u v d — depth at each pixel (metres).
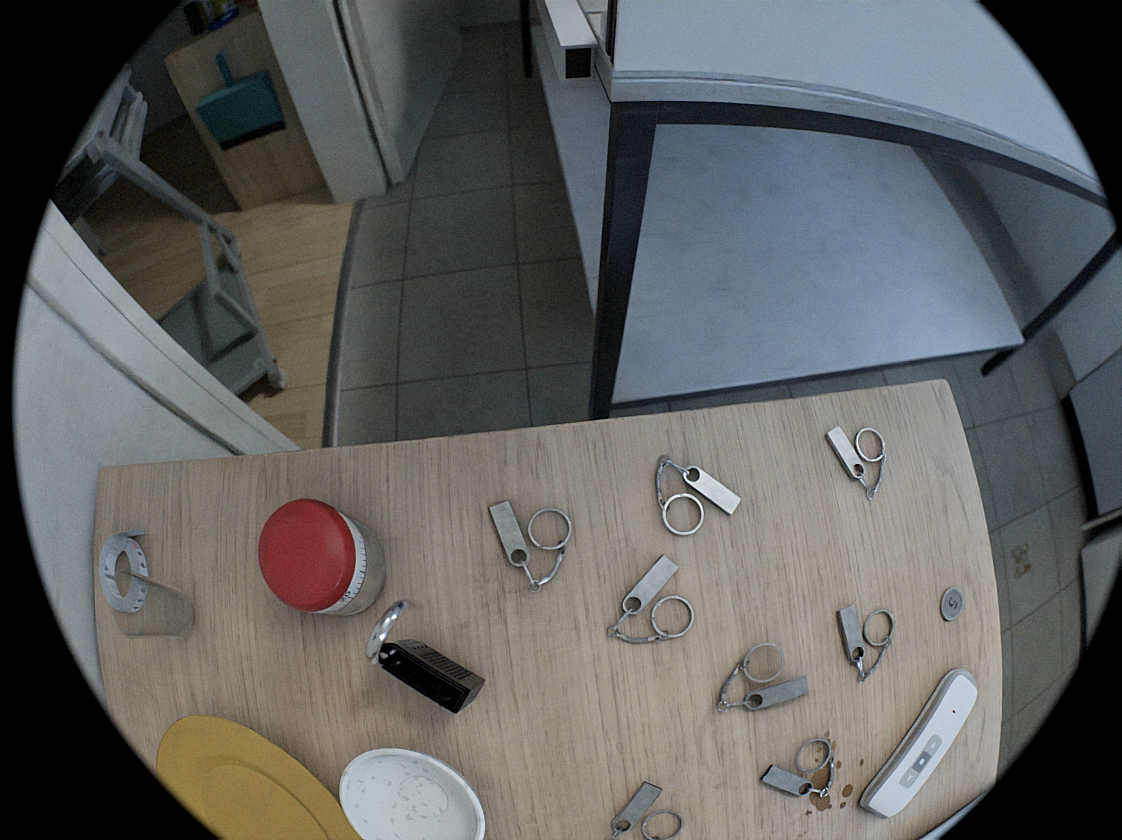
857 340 0.963
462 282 1.276
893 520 0.299
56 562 0.222
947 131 0.366
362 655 0.264
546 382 1.167
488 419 1.131
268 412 1.128
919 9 0.233
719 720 0.252
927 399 0.336
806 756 0.237
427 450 0.317
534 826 0.222
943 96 0.318
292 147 1.251
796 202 1.117
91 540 0.281
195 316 1.144
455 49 1.692
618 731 0.250
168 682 0.236
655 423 0.326
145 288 1.307
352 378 1.167
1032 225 1.129
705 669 0.265
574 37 0.344
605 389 0.854
